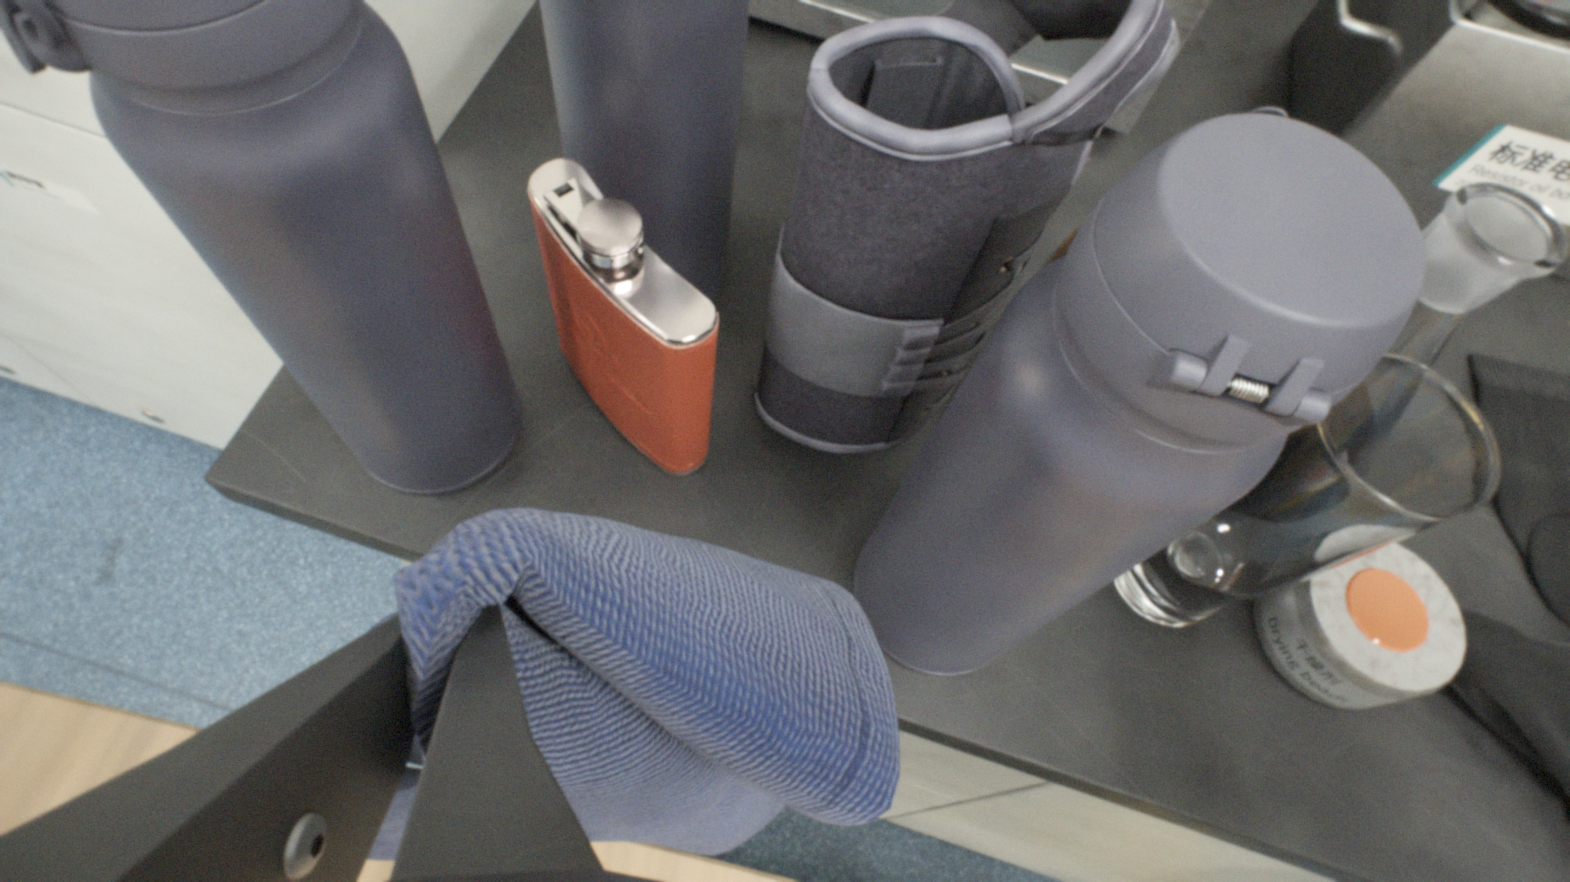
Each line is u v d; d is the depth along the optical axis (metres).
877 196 0.263
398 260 0.257
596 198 0.320
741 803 0.232
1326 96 0.523
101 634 1.080
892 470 0.417
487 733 0.088
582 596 0.125
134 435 1.198
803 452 0.416
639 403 0.357
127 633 1.083
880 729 0.160
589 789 0.154
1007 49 0.280
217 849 0.078
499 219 0.457
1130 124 0.518
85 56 0.186
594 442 0.406
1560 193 0.480
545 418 0.408
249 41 0.186
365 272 0.251
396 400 0.310
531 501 0.389
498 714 0.092
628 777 0.161
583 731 0.145
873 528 0.402
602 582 0.129
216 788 0.078
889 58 0.273
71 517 1.139
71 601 1.093
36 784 0.295
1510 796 0.380
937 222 0.269
